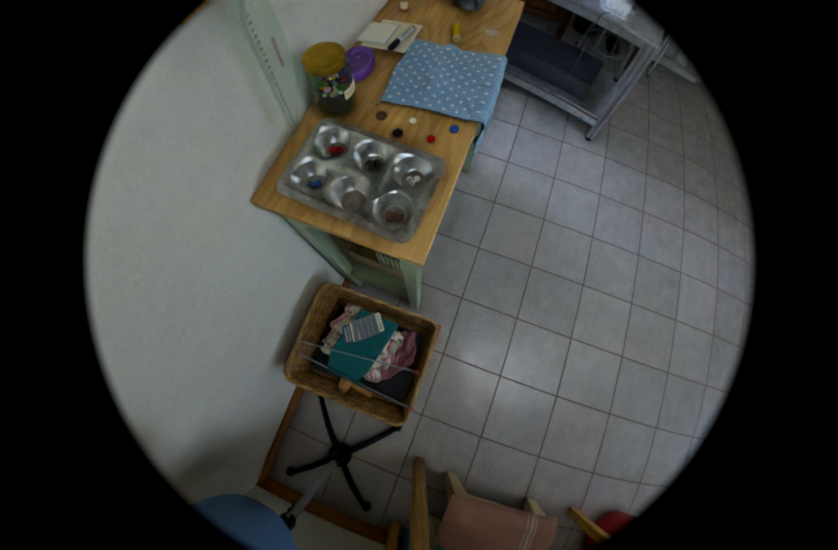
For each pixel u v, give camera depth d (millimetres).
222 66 365
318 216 517
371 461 1088
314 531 862
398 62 630
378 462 1087
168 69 290
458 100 587
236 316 607
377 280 1076
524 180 1454
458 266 1322
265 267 655
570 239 1362
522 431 1120
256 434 875
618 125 1573
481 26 672
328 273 1031
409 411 776
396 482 1066
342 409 1146
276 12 408
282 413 1042
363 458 1091
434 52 630
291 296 824
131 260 336
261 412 866
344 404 780
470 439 1113
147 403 415
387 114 584
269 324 755
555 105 1605
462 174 1463
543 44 1419
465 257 1334
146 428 417
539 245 1352
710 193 1452
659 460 1063
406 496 1049
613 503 1020
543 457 1090
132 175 301
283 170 546
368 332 811
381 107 590
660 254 1341
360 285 1273
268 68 386
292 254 752
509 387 1171
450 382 1178
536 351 1213
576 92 1410
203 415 582
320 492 1049
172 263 406
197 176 400
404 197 500
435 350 1216
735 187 1474
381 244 502
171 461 495
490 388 1170
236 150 455
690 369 1177
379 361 764
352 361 788
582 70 1366
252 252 592
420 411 1145
